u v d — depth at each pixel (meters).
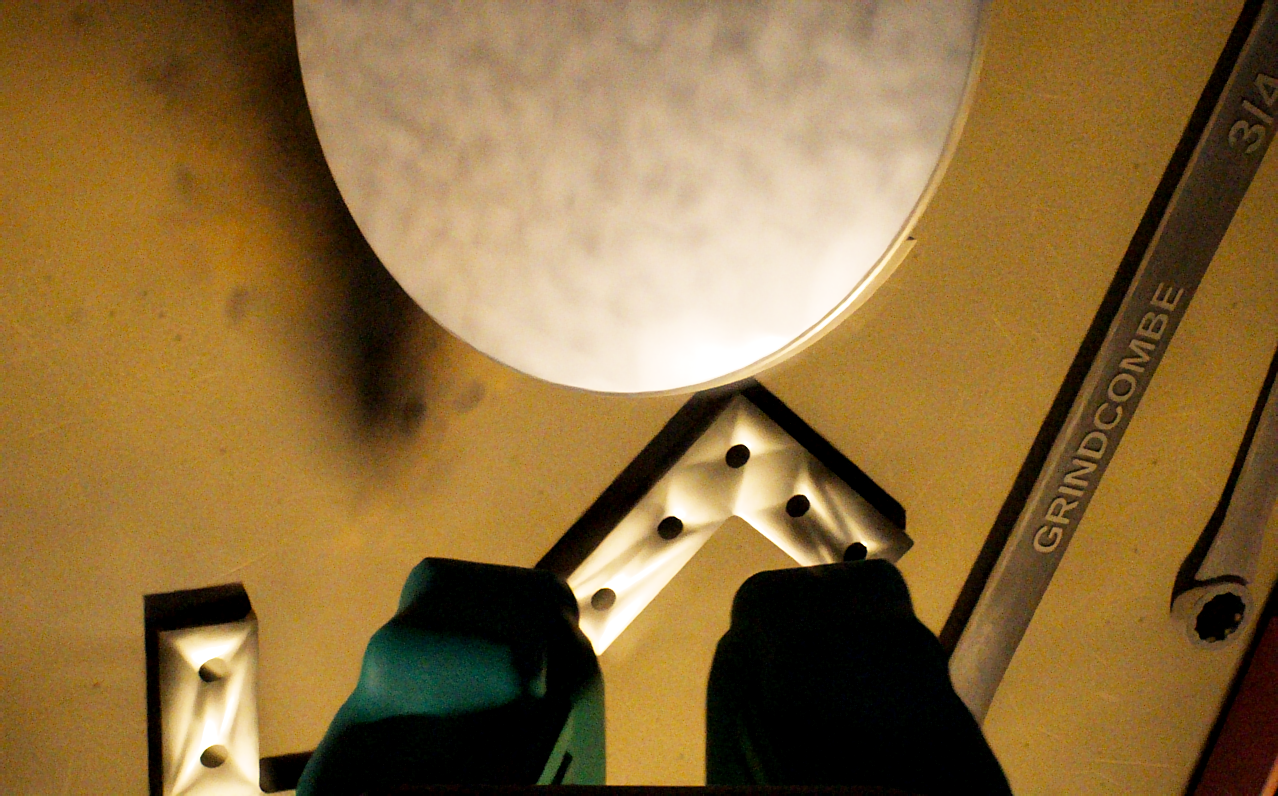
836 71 0.347
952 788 0.190
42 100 0.413
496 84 0.382
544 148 0.378
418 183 0.395
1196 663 0.573
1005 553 0.530
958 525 0.528
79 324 0.434
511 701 0.194
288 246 0.442
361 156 0.402
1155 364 0.521
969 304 0.503
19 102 0.412
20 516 0.447
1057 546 0.533
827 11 0.347
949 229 0.493
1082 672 0.561
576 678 0.201
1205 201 0.506
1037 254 0.503
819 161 0.350
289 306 0.447
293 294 0.446
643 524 0.492
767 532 0.504
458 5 0.385
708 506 0.496
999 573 0.531
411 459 0.471
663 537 0.496
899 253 0.348
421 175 0.394
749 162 0.357
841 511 0.509
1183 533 0.553
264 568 0.470
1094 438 0.523
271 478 0.462
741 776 0.202
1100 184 0.501
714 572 0.510
